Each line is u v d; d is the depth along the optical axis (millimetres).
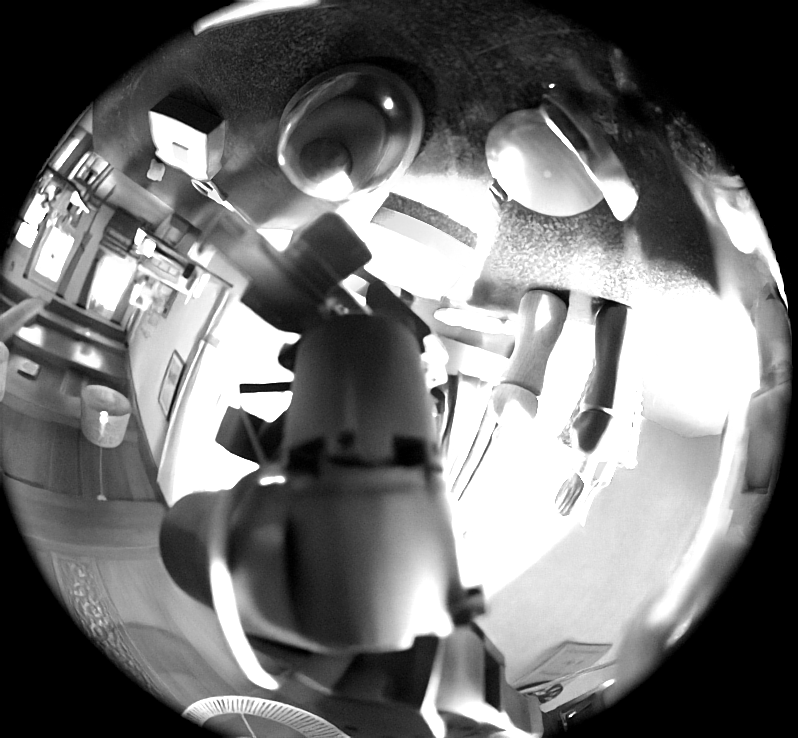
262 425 111
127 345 2827
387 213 209
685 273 76
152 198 1646
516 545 556
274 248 83
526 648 379
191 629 508
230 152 164
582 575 428
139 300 1670
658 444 443
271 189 230
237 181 222
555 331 212
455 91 71
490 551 579
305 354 89
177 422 1163
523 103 61
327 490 54
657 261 93
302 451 71
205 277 1146
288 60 55
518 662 355
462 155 120
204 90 64
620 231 100
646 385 232
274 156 169
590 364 293
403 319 107
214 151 144
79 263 1839
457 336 482
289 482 60
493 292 274
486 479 585
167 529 58
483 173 127
